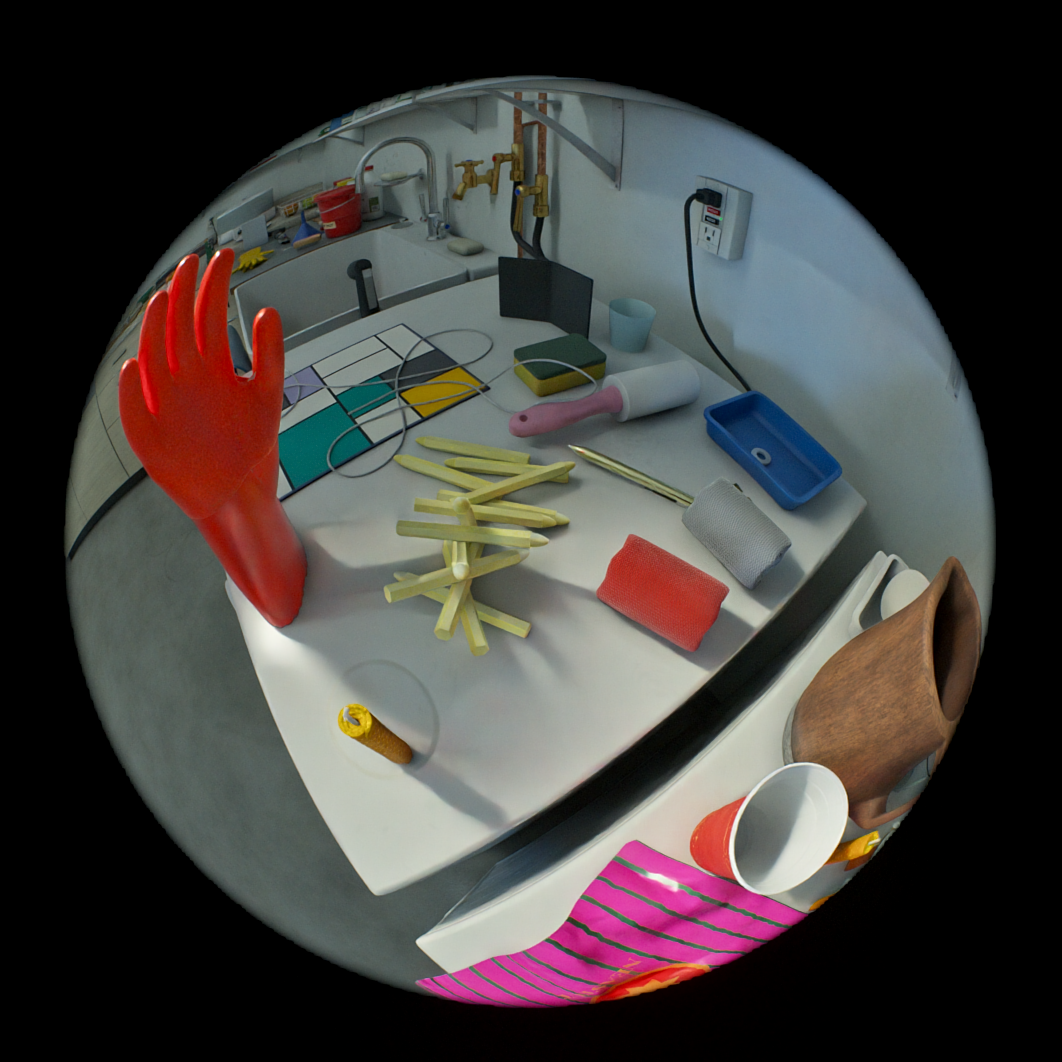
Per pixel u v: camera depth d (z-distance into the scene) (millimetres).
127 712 1055
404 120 844
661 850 258
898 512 472
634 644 351
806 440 459
